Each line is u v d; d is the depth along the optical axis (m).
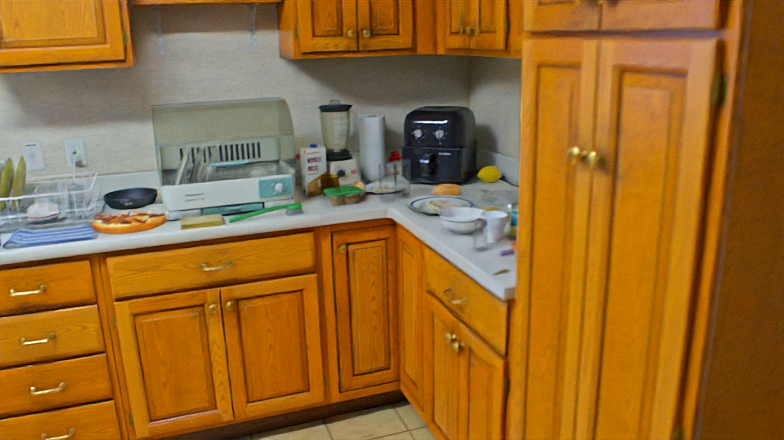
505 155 2.842
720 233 1.005
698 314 1.057
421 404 2.441
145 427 2.313
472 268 1.793
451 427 2.121
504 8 2.089
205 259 2.235
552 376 1.485
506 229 2.109
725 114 0.958
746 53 0.931
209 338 2.317
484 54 2.284
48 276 2.068
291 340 2.427
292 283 2.369
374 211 2.394
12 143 2.484
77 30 2.184
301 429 2.602
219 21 2.638
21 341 2.071
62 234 2.150
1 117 2.448
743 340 1.090
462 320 1.986
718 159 0.981
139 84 2.594
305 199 2.563
